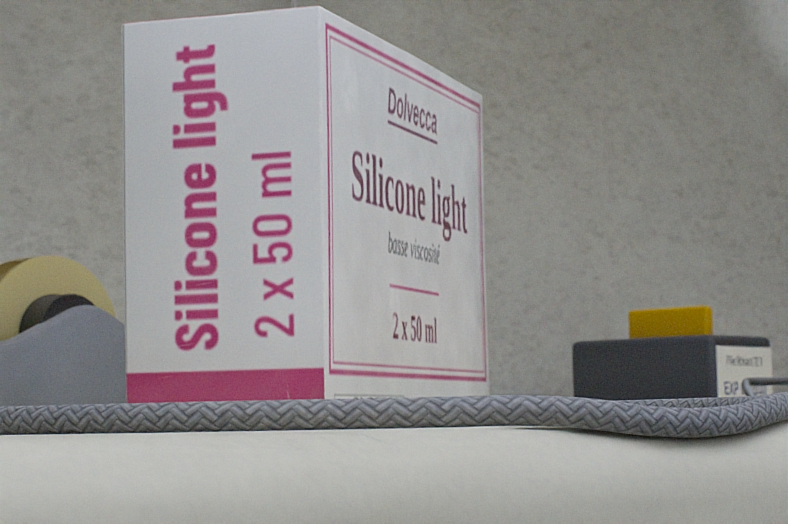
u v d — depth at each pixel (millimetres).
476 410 291
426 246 629
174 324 551
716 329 1245
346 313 554
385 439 270
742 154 1278
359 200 568
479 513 271
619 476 292
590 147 1181
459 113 671
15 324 786
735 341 1029
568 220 1163
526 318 1133
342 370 550
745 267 1270
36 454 232
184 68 557
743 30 1290
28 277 793
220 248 548
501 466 277
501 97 1135
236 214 548
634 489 293
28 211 920
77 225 937
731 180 1268
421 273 623
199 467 245
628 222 1198
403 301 604
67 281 806
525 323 1132
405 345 604
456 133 666
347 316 555
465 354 664
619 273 1189
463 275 667
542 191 1151
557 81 1167
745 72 1287
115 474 236
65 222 933
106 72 956
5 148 915
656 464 299
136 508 235
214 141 552
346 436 267
